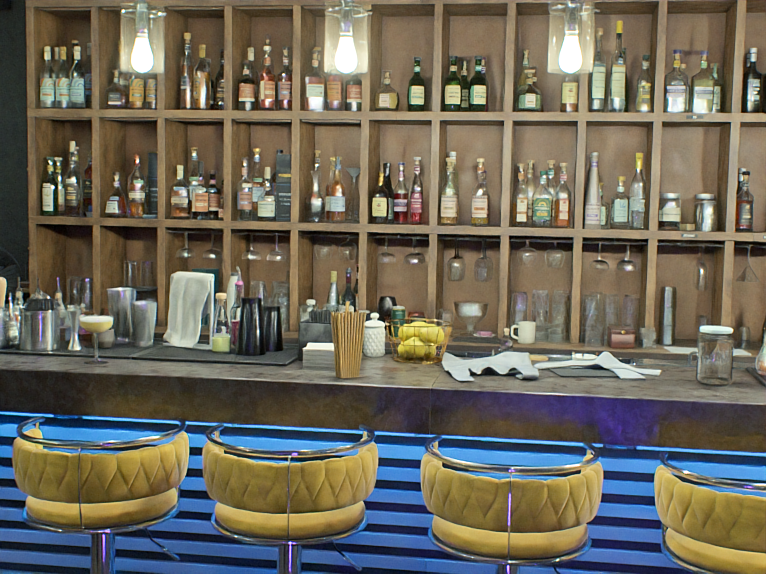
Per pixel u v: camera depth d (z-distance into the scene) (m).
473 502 2.357
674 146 5.217
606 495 2.903
